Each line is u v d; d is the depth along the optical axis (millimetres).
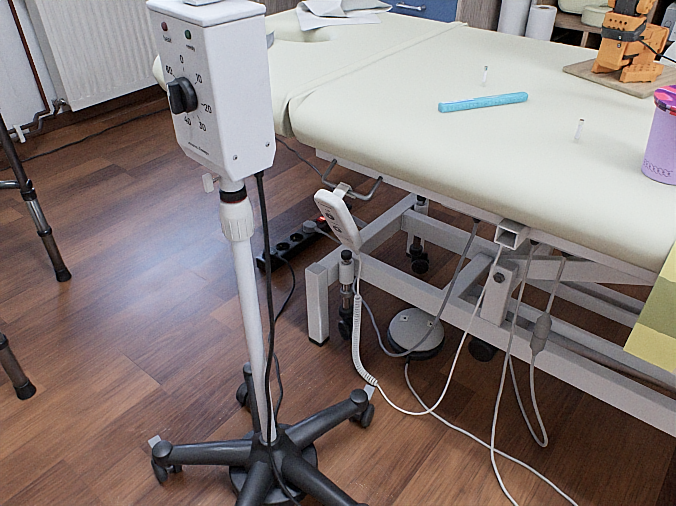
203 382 1234
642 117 790
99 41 2224
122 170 2050
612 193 631
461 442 1104
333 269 1217
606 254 659
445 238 1333
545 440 1030
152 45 2427
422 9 2000
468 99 819
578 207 641
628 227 612
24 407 1183
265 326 1376
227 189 625
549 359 1010
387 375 1245
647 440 1103
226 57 499
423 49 1063
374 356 1292
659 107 600
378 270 1202
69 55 2153
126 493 1023
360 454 1084
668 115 594
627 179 645
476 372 1250
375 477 1044
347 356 1293
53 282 1524
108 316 1411
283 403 1185
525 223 702
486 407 1172
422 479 1040
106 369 1267
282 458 955
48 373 1259
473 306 1102
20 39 2117
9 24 2067
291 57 1031
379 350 1307
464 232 1312
